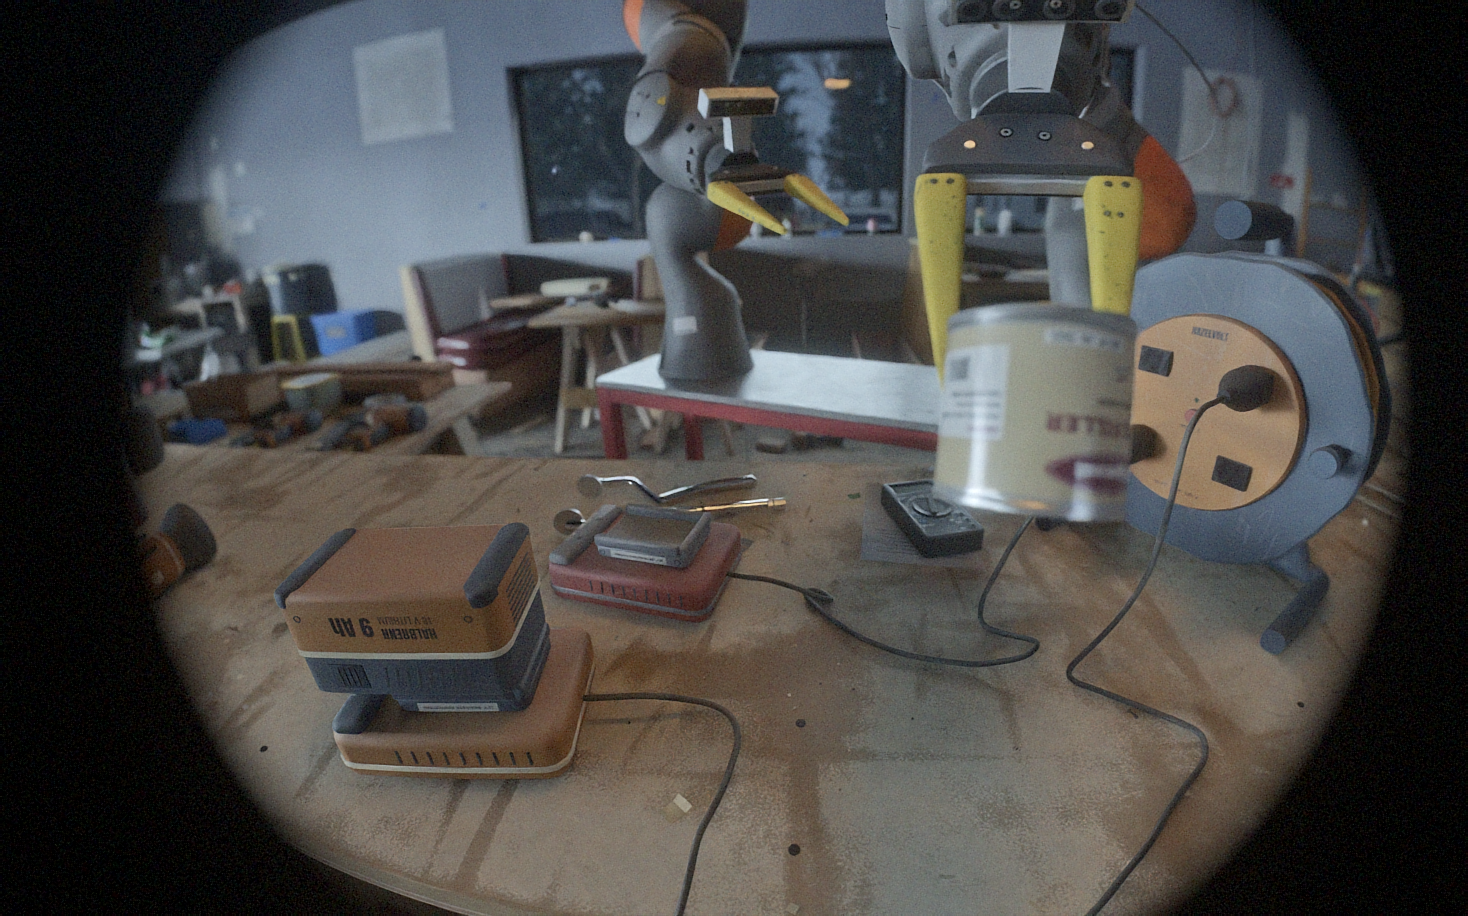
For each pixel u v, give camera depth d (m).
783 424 1.112
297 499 0.730
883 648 0.460
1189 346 0.465
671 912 0.273
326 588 0.311
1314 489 0.396
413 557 0.345
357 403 1.754
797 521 0.661
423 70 4.273
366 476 0.802
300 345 4.816
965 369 0.211
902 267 4.482
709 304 1.248
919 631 0.482
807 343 4.761
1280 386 0.402
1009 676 0.427
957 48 0.324
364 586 0.315
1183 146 3.949
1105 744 0.359
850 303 4.616
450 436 1.854
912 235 4.393
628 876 0.292
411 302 3.664
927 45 0.381
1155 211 0.789
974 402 0.205
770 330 4.754
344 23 4.168
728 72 0.838
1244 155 3.905
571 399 3.132
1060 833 0.303
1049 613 0.494
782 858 0.302
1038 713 0.391
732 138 0.643
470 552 0.351
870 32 3.933
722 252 4.575
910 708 0.404
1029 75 0.285
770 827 0.321
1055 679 0.420
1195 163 3.979
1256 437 0.425
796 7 3.920
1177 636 0.450
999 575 0.552
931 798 0.334
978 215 4.335
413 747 0.328
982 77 0.319
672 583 0.487
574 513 0.638
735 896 0.282
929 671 0.438
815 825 0.321
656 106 0.691
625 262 4.675
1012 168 0.295
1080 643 0.455
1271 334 0.411
